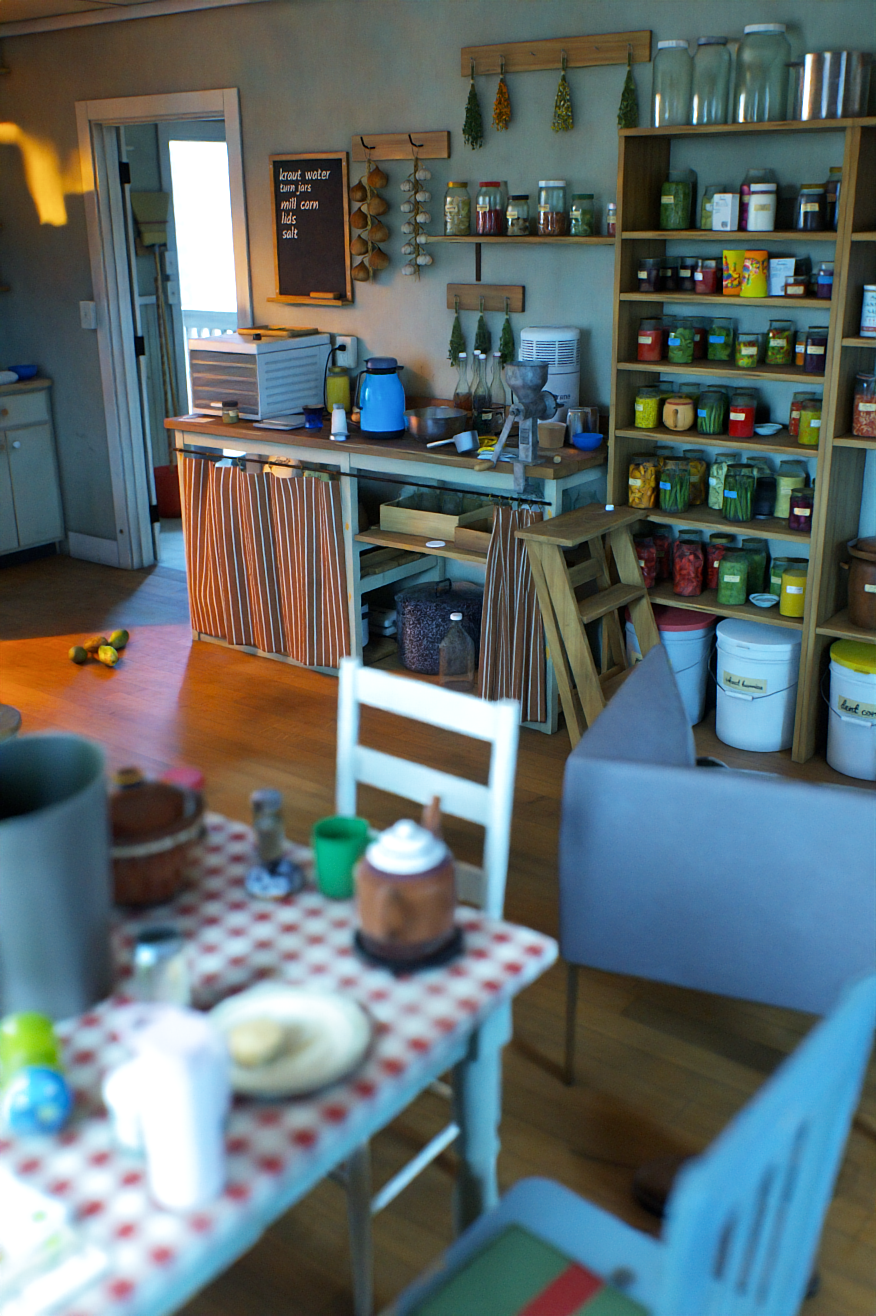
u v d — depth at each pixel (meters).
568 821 2.395
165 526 7.111
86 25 5.452
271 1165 1.341
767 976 2.331
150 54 5.292
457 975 1.662
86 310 5.899
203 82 5.161
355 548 4.624
